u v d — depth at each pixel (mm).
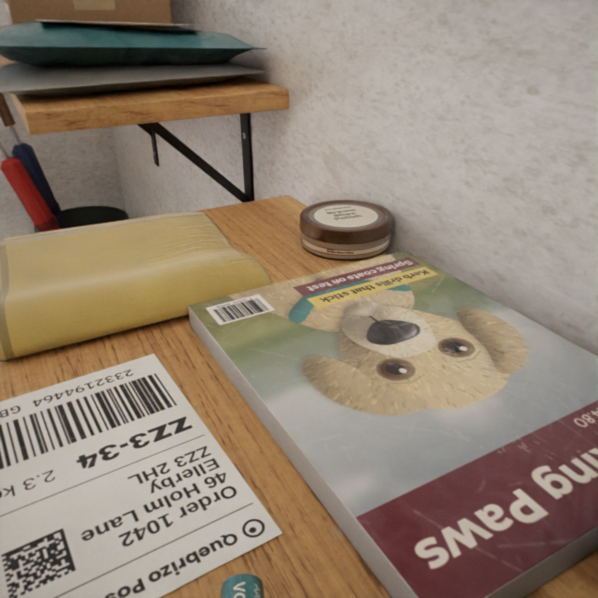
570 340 347
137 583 207
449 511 215
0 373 323
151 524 230
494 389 281
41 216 1330
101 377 318
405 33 416
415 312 349
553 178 332
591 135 305
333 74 513
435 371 294
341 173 539
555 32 310
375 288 377
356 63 478
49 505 239
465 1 360
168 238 466
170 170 1086
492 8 343
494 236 384
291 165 628
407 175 452
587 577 208
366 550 211
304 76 559
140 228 486
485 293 404
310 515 234
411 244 467
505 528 208
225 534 225
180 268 396
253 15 628
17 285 393
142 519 232
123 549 220
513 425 258
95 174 1536
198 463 259
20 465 259
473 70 367
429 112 413
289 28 564
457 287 377
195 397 303
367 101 477
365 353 310
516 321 338
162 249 449
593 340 333
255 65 652
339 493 223
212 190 890
